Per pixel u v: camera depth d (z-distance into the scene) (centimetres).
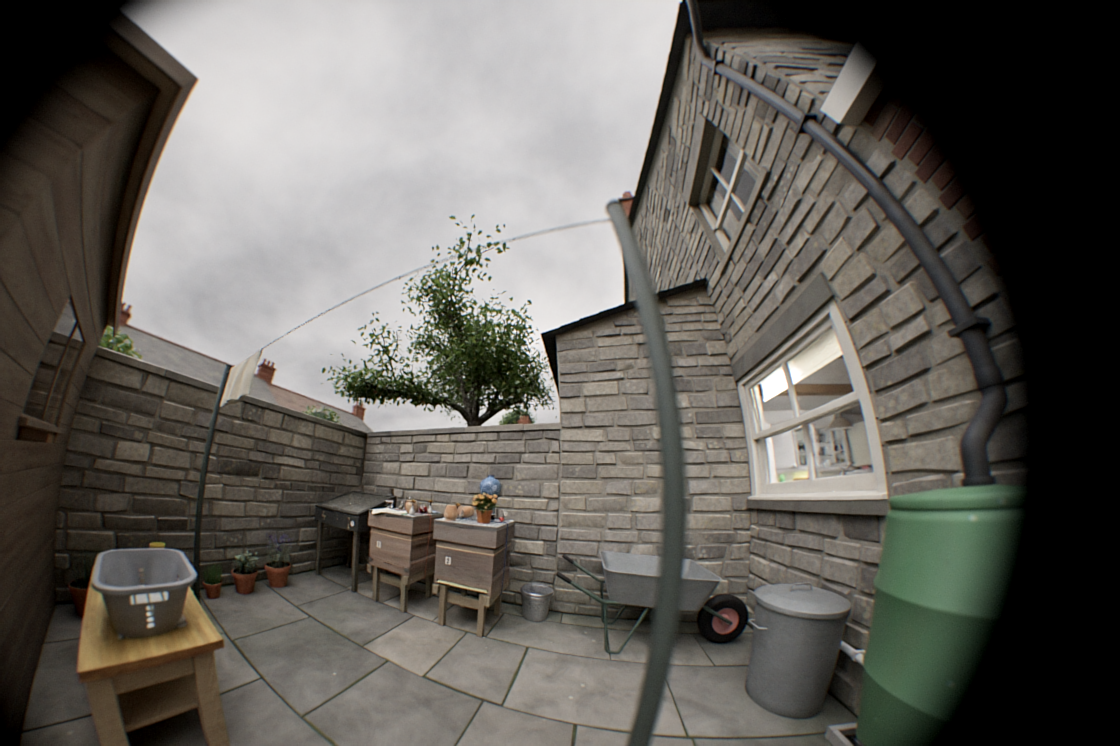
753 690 64.9
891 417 43.1
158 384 128.1
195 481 154.4
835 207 44.1
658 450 193.7
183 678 52.7
